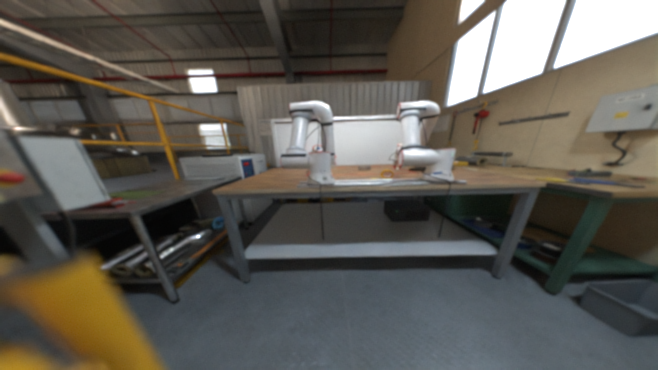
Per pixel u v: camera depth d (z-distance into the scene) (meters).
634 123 1.050
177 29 4.526
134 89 5.608
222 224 1.771
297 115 1.001
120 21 3.934
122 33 4.606
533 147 1.680
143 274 1.052
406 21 4.039
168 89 5.217
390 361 0.736
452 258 1.399
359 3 3.959
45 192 0.551
